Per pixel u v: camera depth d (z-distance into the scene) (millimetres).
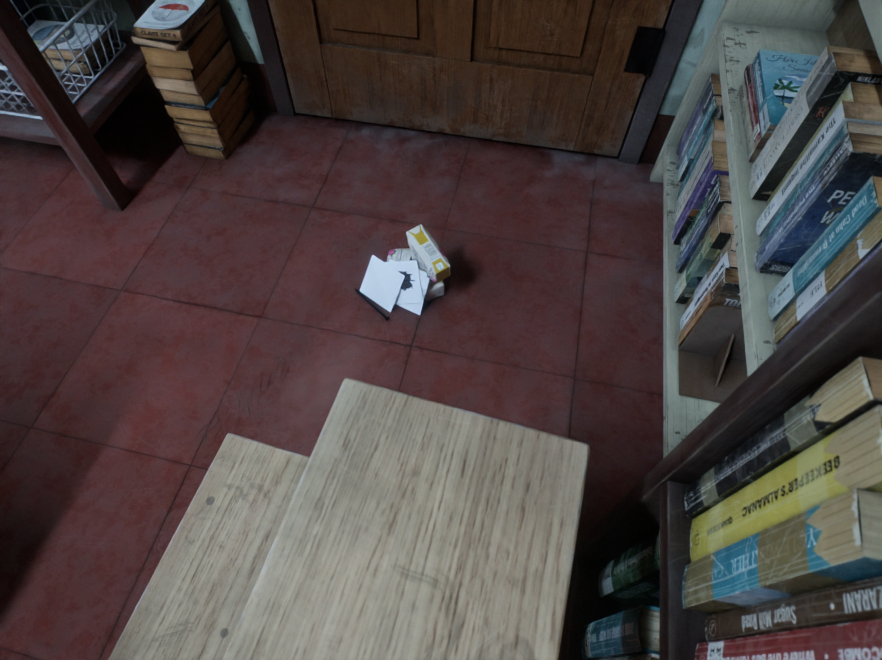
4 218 1213
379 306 1068
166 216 1208
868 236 467
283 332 1039
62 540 842
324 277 1109
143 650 544
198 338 1035
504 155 1297
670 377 863
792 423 304
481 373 985
